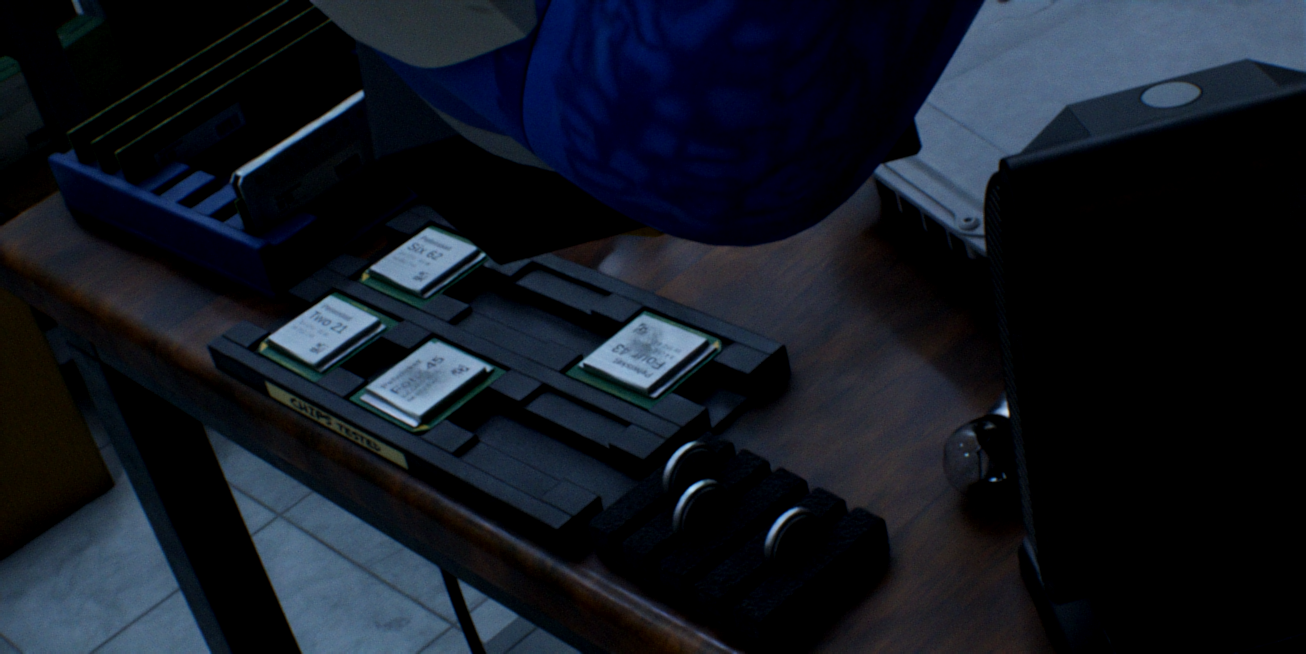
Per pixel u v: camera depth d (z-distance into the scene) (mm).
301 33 852
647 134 301
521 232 482
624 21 293
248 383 694
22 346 2159
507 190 453
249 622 943
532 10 301
